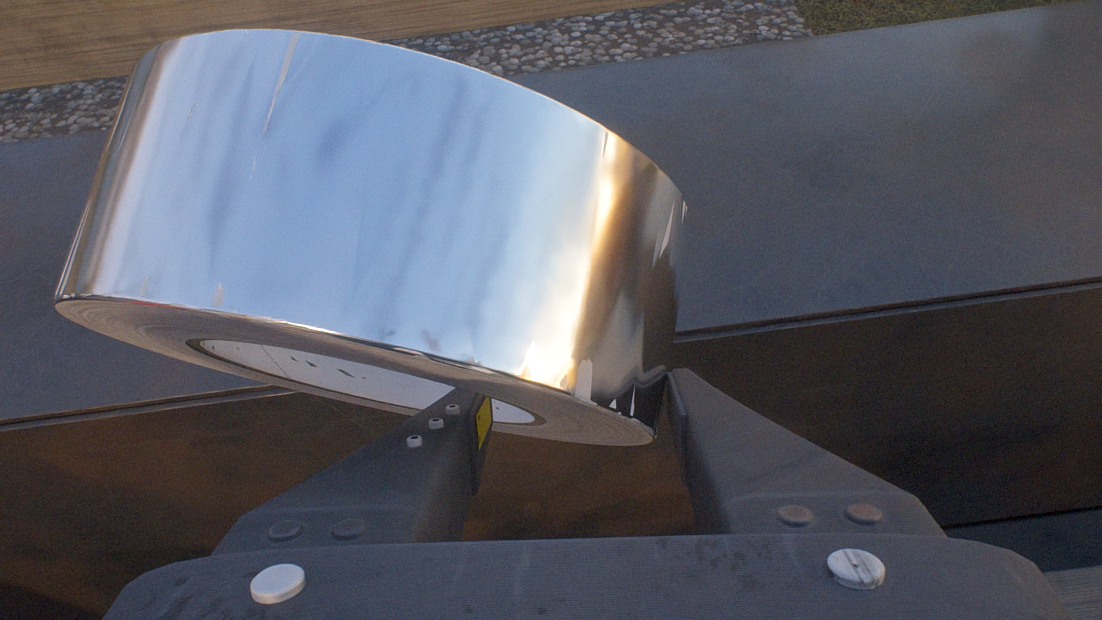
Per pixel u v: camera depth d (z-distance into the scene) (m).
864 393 0.460
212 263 0.126
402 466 0.130
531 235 0.136
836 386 0.452
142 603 0.089
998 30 0.566
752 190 0.477
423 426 0.148
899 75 0.541
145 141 0.140
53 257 0.493
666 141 0.516
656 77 0.565
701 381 0.166
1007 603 0.080
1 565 0.511
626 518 0.542
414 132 0.131
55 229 0.512
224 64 0.137
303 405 0.420
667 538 0.092
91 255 0.139
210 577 0.091
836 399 0.462
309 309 0.124
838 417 0.476
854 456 0.510
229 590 0.088
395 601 0.084
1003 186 0.460
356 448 0.453
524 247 0.135
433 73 0.134
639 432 0.170
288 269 0.125
